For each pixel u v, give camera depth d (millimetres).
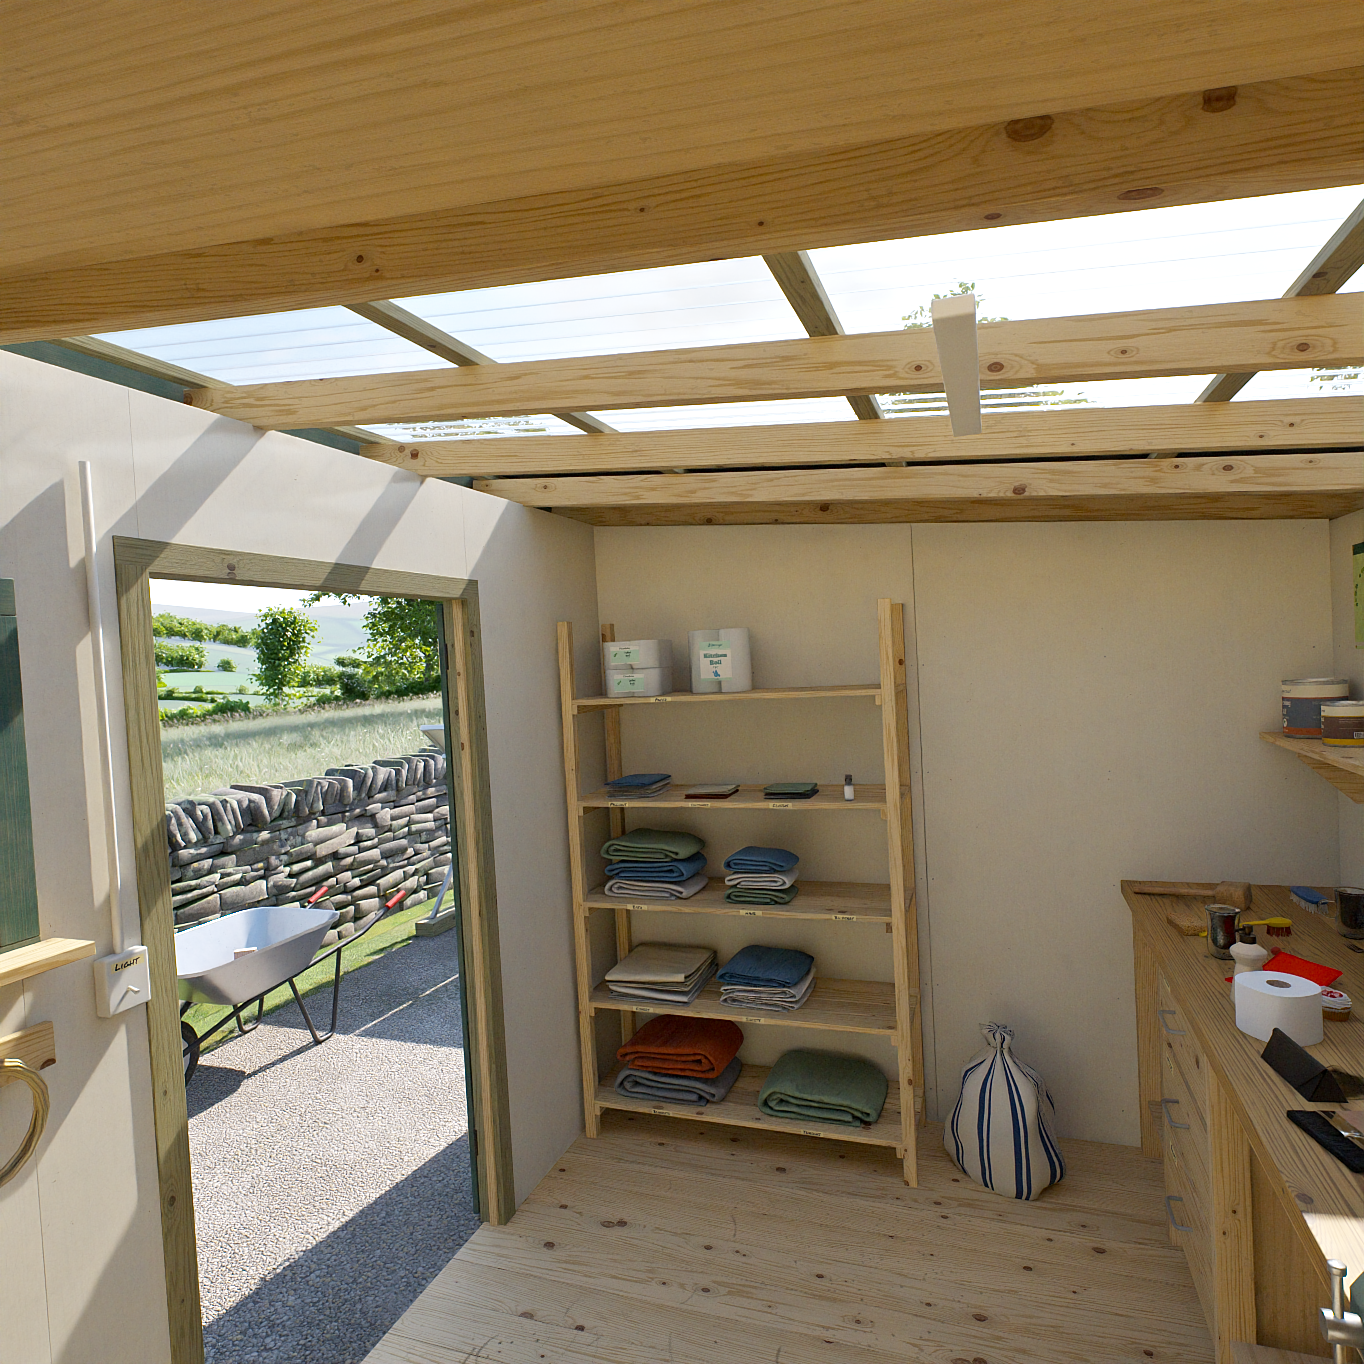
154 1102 1549
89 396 1493
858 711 3064
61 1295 1389
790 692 2735
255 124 843
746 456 2036
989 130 801
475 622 2571
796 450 1995
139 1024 1532
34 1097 1315
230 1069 3746
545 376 1586
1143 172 761
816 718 3116
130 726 1533
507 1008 2661
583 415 2044
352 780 5855
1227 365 1224
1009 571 2874
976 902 2957
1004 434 1843
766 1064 3238
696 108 793
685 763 3294
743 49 711
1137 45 690
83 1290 1422
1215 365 1228
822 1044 3162
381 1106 3355
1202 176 746
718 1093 2948
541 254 962
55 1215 1385
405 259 1022
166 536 1622
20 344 1578
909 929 2994
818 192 857
